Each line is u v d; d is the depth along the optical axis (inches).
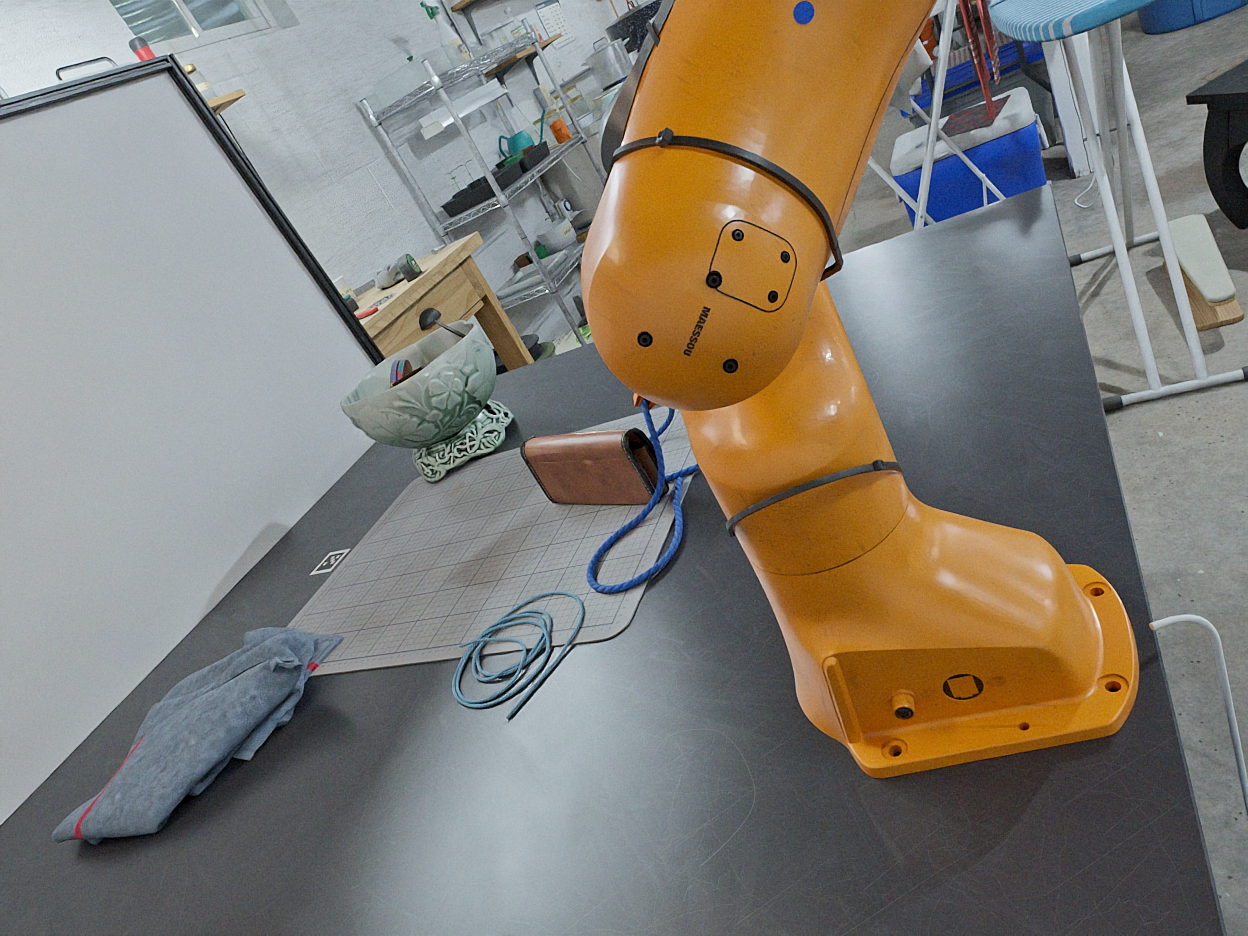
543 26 175.74
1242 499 59.39
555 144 155.94
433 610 38.00
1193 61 136.85
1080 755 18.34
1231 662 49.89
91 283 49.97
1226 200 86.73
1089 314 88.70
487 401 51.63
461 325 54.34
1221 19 147.62
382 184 122.79
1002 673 18.99
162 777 33.88
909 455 30.70
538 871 22.77
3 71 80.33
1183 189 101.94
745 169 12.93
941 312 38.95
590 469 37.24
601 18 201.84
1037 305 35.33
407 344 87.86
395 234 122.94
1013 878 16.89
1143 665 19.41
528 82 165.48
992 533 20.37
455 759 28.48
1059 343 32.16
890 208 147.33
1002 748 19.07
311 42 116.53
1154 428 69.62
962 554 19.48
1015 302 36.43
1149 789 17.08
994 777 18.85
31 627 43.67
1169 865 15.78
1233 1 147.25
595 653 29.71
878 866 18.41
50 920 31.98
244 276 59.27
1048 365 31.28
